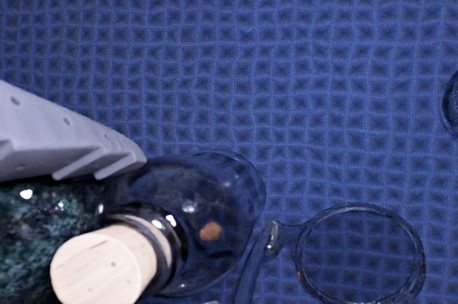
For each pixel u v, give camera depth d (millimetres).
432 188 148
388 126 150
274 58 157
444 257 148
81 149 70
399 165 150
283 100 157
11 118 58
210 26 162
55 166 74
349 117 153
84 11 171
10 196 91
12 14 178
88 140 71
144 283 65
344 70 152
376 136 151
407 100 149
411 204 149
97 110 172
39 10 175
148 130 167
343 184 154
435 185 148
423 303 149
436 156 147
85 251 63
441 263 148
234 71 160
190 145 164
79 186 102
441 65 146
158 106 166
